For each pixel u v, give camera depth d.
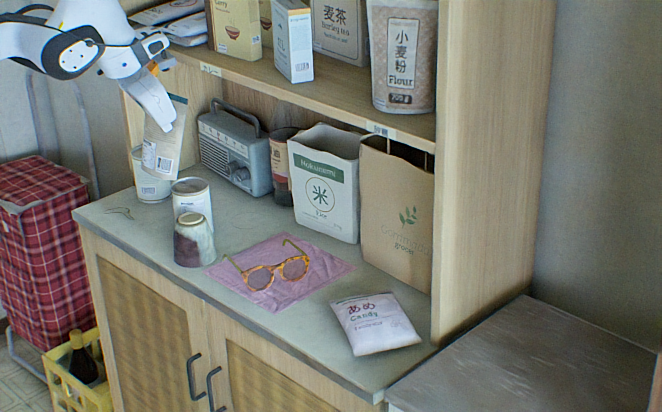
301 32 1.544
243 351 1.668
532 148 1.512
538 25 1.402
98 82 2.585
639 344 1.553
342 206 1.778
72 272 2.649
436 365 1.415
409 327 1.521
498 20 1.321
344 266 1.740
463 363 1.418
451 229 1.414
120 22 1.588
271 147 1.905
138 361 2.028
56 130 2.899
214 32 1.725
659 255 1.459
